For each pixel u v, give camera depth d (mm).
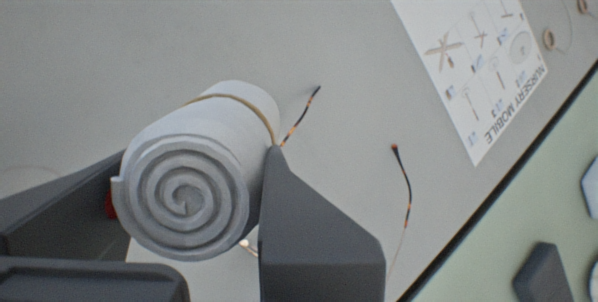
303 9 385
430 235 464
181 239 128
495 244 524
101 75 298
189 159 123
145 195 127
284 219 94
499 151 529
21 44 272
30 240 95
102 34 299
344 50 407
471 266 500
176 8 326
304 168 383
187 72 331
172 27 325
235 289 349
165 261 320
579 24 650
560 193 607
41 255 99
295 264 78
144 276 74
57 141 283
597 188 618
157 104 319
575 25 643
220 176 124
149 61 316
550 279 549
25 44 273
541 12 590
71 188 114
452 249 488
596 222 670
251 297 356
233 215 128
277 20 371
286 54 375
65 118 286
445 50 479
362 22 419
